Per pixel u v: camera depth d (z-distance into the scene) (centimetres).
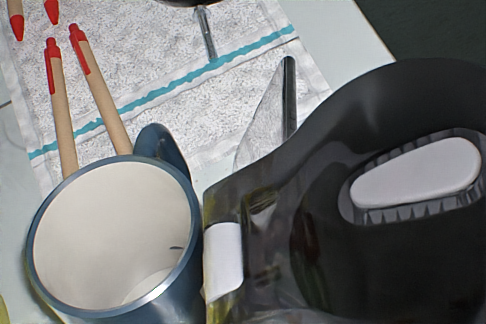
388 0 143.2
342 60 60.2
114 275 52.3
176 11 64.6
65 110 60.8
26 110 62.8
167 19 64.4
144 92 61.4
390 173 24.3
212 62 61.3
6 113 63.7
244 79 60.3
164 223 50.9
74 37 63.4
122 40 64.2
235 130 58.4
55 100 61.2
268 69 60.4
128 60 63.2
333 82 59.4
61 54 64.7
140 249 52.4
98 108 60.5
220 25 63.1
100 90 60.9
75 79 63.3
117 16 65.5
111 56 63.7
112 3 66.3
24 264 57.0
